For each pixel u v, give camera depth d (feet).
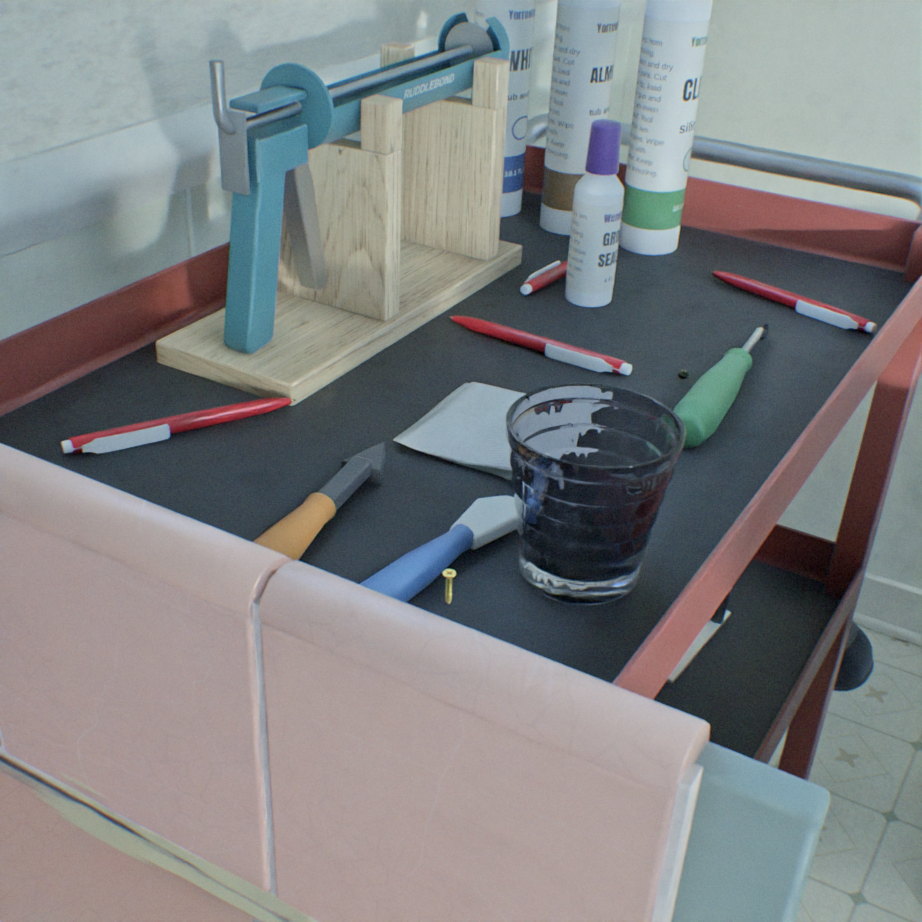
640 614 1.925
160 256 2.979
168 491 2.184
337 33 3.334
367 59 3.454
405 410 2.482
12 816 1.244
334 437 2.375
